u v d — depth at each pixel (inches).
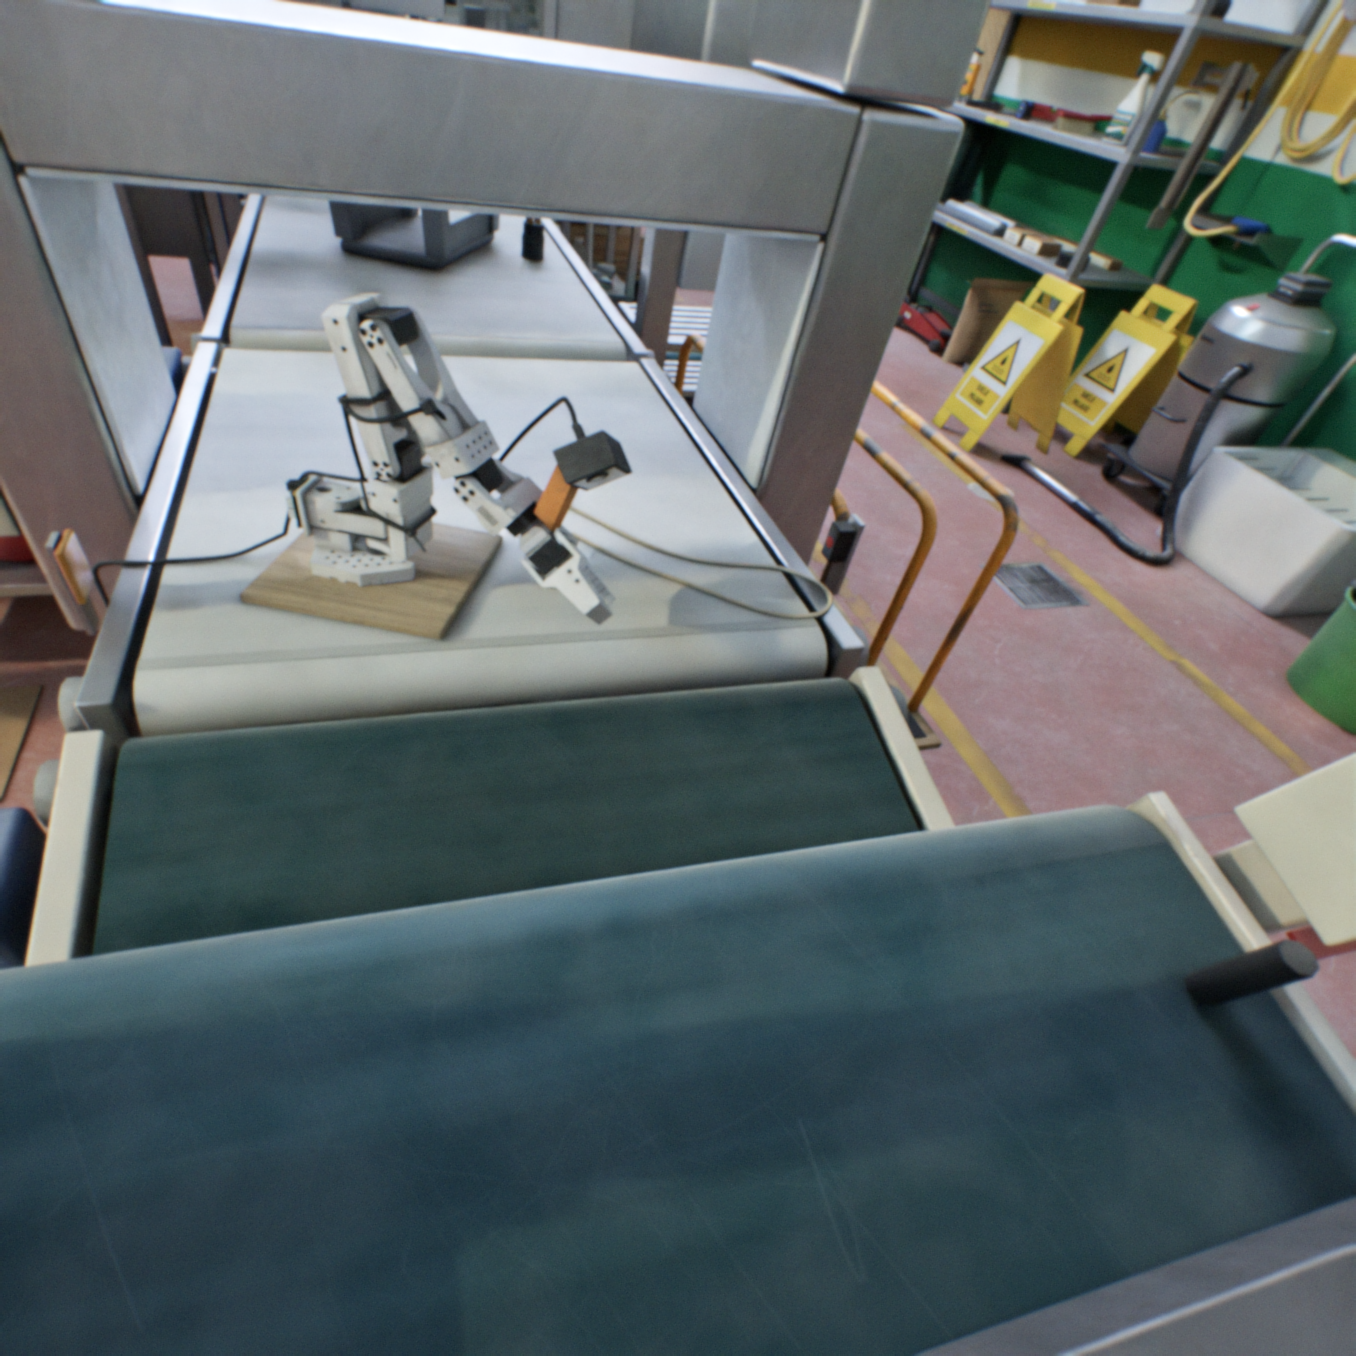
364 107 24.96
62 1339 9.79
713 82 27.38
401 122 25.47
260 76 23.82
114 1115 11.26
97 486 31.49
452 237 60.11
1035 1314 9.66
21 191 24.58
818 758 27.28
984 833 17.26
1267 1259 9.66
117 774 22.47
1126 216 123.89
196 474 34.07
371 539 29.21
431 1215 11.18
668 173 28.44
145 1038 11.90
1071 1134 13.36
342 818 22.97
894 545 91.76
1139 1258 12.39
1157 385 116.03
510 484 27.00
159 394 36.20
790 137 28.57
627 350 54.11
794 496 40.63
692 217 29.71
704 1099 12.71
